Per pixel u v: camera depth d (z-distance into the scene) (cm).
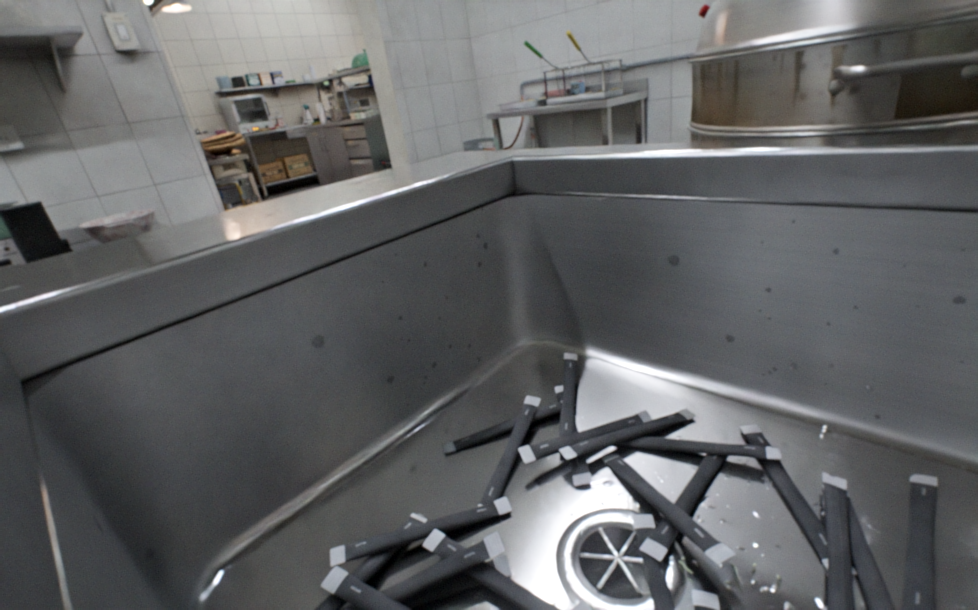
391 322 36.3
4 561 8.4
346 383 34.3
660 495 28.1
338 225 31.8
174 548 26.5
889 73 35.1
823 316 30.7
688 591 24.1
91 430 23.0
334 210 31.7
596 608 23.8
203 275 26.3
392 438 37.4
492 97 314.2
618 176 36.9
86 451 22.4
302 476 32.7
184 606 25.8
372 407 36.3
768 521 26.9
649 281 38.5
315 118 682.5
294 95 708.2
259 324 29.0
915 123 38.3
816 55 40.4
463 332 42.4
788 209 29.8
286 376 30.8
